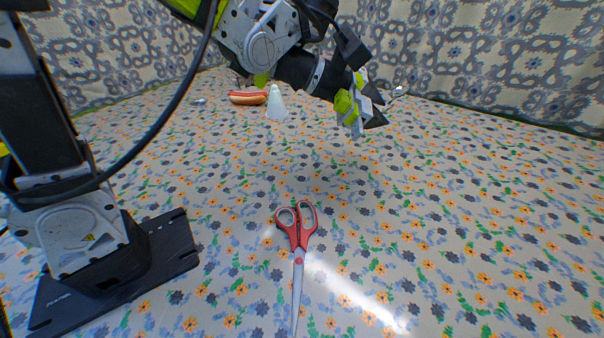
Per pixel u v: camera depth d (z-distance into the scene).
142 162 0.544
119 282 0.322
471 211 0.414
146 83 0.850
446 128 0.610
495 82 0.615
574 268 0.335
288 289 0.326
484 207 0.419
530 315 0.294
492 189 0.450
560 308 0.298
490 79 0.618
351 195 0.450
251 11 0.315
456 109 0.682
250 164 0.527
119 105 0.769
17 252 0.381
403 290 0.320
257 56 0.276
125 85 0.792
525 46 0.550
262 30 0.267
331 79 0.358
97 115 0.723
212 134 0.623
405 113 0.674
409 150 0.547
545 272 0.332
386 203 0.433
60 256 0.280
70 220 0.240
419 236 0.380
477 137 0.576
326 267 0.347
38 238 0.238
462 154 0.530
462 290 0.318
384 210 0.421
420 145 0.560
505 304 0.304
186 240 0.376
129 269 0.315
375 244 0.372
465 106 0.763
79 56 0.679
